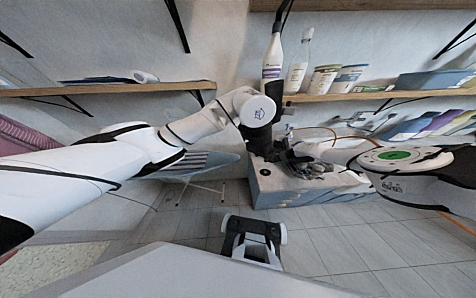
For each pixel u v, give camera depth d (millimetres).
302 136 899
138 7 351
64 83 379
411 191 143
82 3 338
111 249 885
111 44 413
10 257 862
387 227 952
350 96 462
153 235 961
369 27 424
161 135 204
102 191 124
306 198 785
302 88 594
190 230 985
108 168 129
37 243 540
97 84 385
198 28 396
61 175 94
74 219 664
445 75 450
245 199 1240
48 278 757
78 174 102
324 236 911
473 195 98
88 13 354
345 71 451
